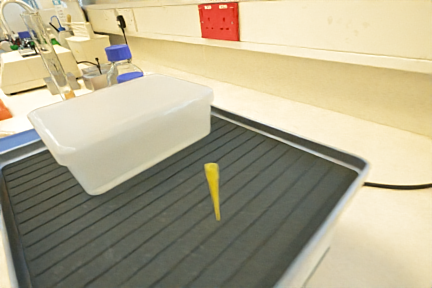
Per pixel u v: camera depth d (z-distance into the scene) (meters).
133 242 0.160
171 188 0.202
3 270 0.280
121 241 0.162
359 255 0.261
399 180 0.353
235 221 0.169
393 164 0.384
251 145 0.250
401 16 0.355
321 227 0.144
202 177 0.212
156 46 1.041
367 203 0.321
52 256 0.156
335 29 0.430
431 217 0.294
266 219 0.168
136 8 0.913
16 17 2.525
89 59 1.156
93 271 0.145
